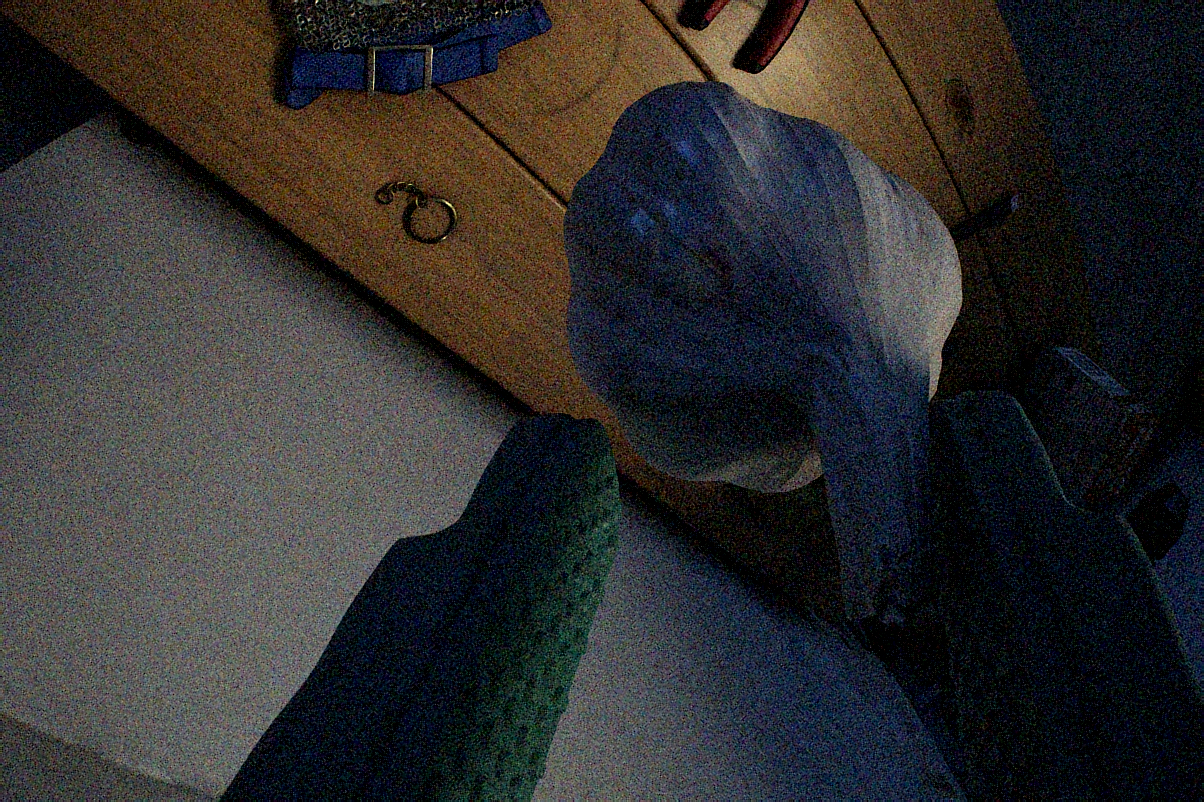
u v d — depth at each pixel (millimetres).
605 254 77
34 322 153
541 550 65
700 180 72
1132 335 2043
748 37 308
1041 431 511
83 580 122
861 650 782
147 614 132
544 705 62
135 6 220
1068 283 474
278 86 267
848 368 69
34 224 174
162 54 238
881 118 351
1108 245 1727
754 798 293
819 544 569
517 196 332
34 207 178
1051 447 500
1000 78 349
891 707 689
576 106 311
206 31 240
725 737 322
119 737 104
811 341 71
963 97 352
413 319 356
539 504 67
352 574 206
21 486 121
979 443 60
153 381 186
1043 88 1341
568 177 332
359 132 291
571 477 74
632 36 296
